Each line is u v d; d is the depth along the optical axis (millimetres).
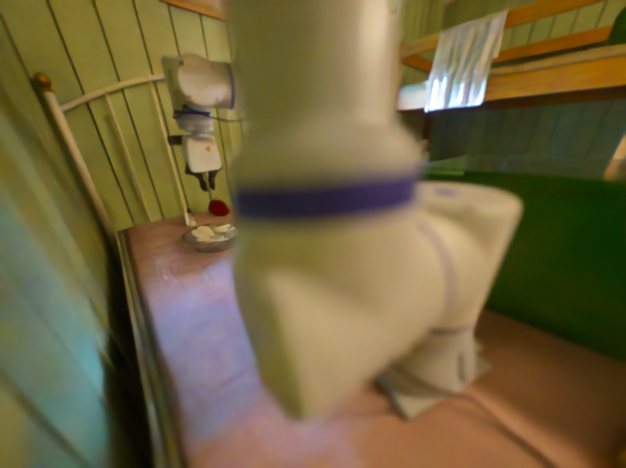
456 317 282
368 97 129
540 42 1885
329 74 119
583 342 409
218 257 748
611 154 1840
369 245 134
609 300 371
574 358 390
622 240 342
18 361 220
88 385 344
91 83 911
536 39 1945
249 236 150
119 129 978
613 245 350
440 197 265
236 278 195
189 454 284
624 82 1207
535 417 309
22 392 210
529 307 450
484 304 506
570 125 1945
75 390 302
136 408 542
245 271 157
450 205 233
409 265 163
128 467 371
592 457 270
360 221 127
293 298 133
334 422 307
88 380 354
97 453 295
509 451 276
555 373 366
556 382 353
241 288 187
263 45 121
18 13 757
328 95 122
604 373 365
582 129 1903
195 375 372
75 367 326
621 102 1727
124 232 1018
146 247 828
